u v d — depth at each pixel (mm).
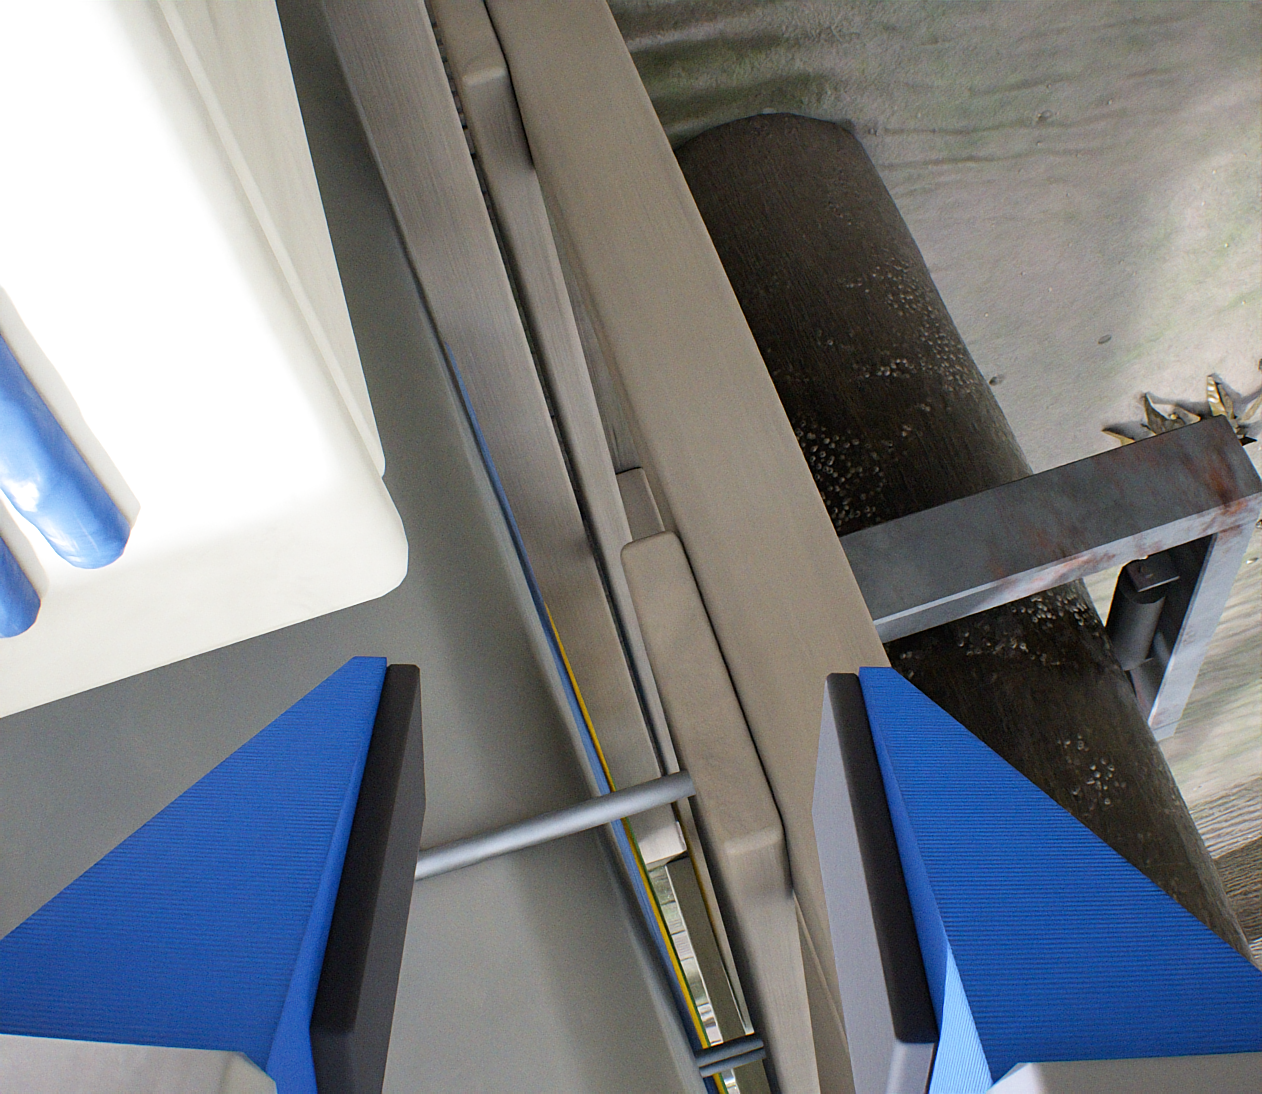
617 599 928
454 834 494
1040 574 1861
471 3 602
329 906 79
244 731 521
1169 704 2357
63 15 243
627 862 901
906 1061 74
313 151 656
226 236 299
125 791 515
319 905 76
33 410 310
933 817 84
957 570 1862
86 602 378
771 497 482
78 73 254
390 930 87
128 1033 64
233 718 524
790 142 2411
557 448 1251
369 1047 78
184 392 328
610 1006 467
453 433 595
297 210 398
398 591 540
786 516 478
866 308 2245
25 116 258
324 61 701
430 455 575
